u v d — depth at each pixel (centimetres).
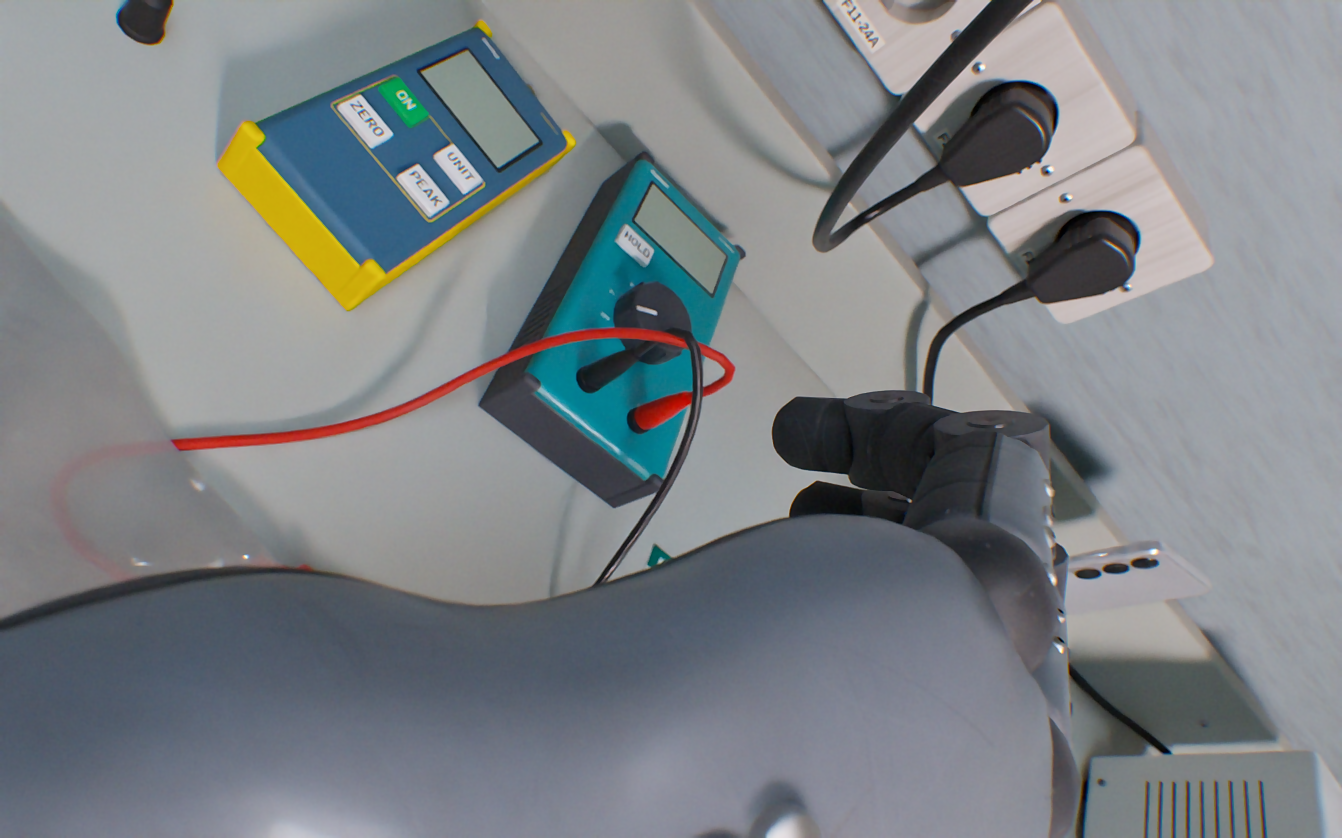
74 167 30.9
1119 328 51.7
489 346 40.9
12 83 30.4
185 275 32.3
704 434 49.4
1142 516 61.3
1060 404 57.0
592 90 49.8
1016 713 7.9
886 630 7.3
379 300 37.7
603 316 41.0
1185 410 54.0
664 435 41.3
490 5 48.3
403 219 35.7
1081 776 66.4
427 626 6.1
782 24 46.1
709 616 6.9
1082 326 52.4
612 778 5.9
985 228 50.2
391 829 5.1
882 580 7.6
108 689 5.0
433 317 39.3
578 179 49.1
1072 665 71.4
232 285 33.4
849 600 7.3
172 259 32.1
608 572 37.0
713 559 7.6
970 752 7.5
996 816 7.8
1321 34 38.4
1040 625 8.5
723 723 6.4
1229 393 52.1
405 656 5.8
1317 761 56.4
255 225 34.8
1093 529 60.0
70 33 32.3
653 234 45.6
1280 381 50.4
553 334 38.7
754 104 46.9
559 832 5.7
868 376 57.5
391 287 38.3
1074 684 70.5
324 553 32.5
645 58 47.3
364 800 5.1
